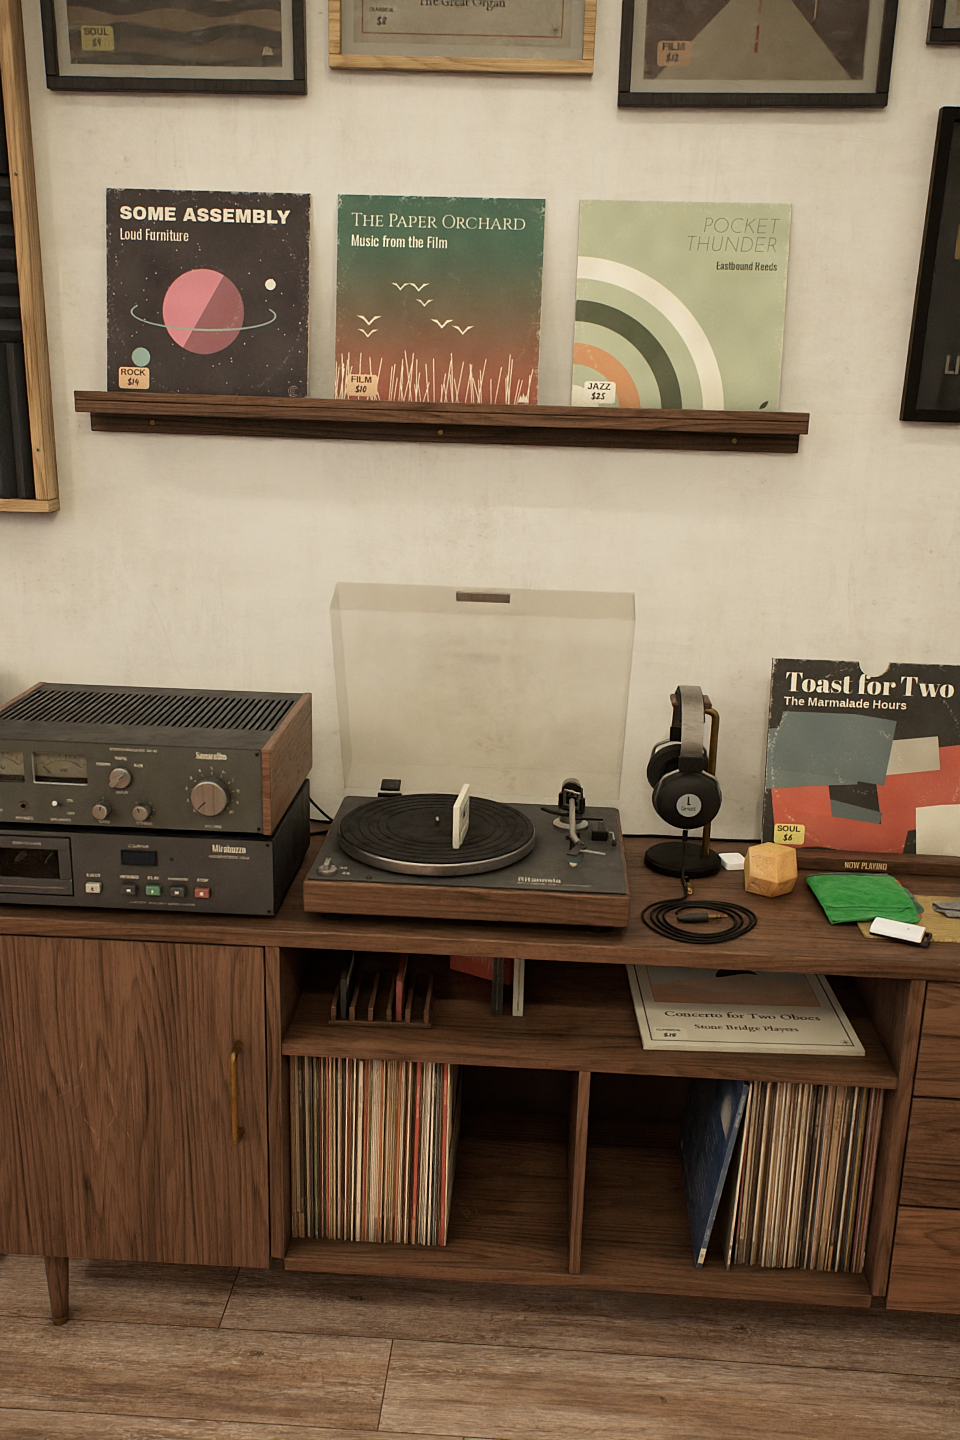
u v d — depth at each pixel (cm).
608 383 196.2
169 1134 187.0
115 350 199.5
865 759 203.5
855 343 196.9
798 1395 193.9
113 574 213.6
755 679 212.3
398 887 176.0
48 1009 182.4
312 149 193.7
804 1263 192.5
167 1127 186.7
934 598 206.9
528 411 194.9
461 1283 214.6
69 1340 200.6
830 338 196.9
